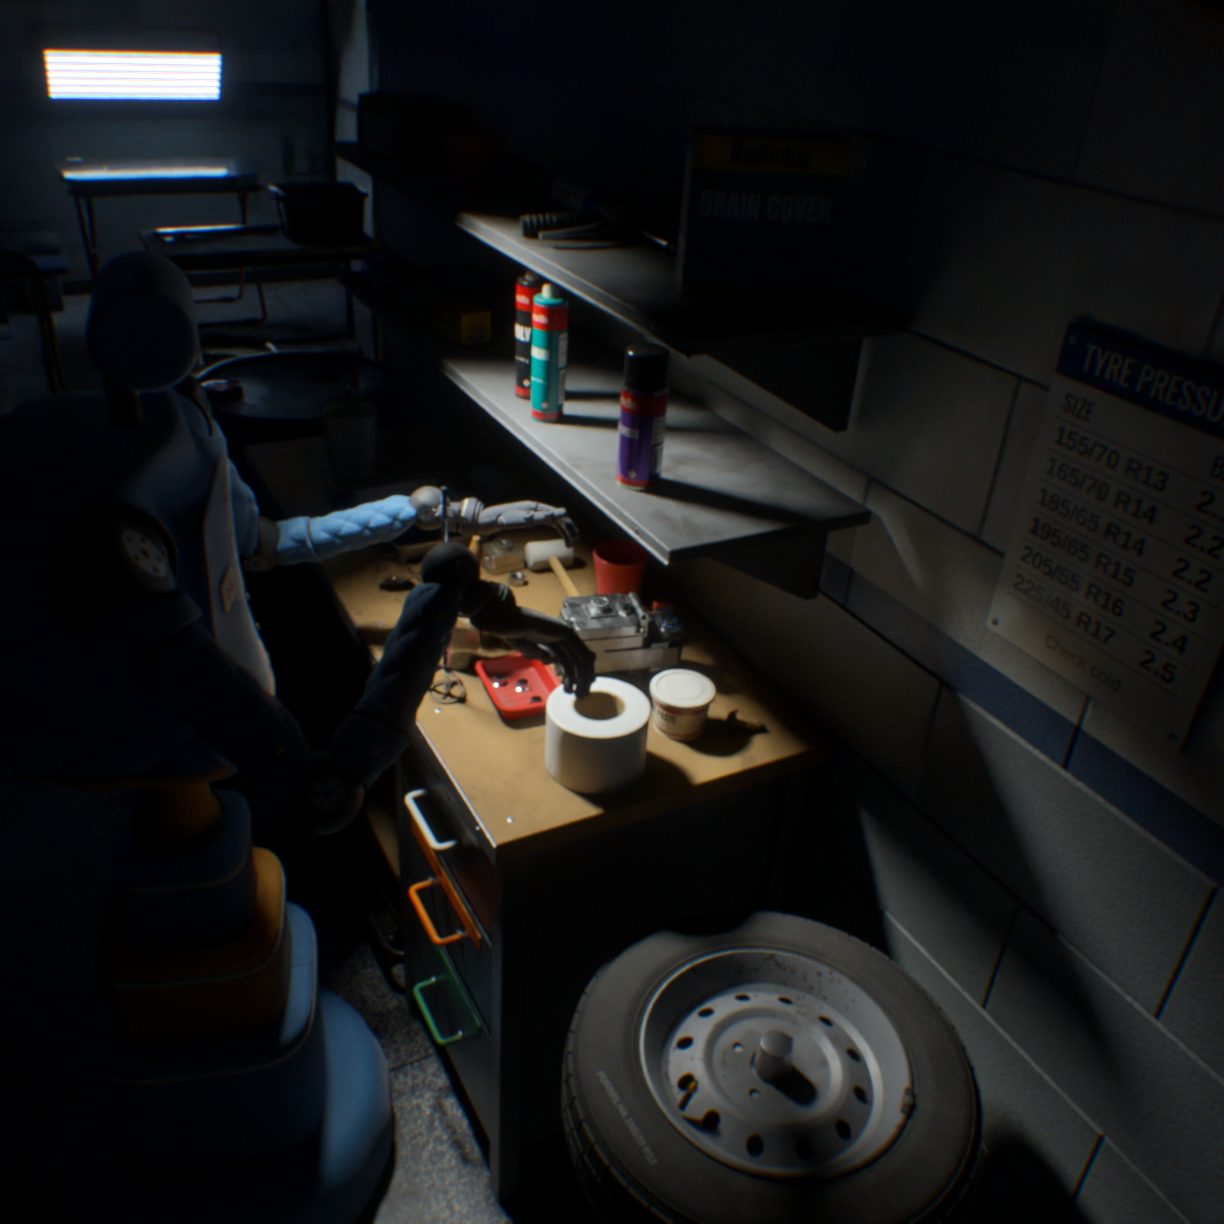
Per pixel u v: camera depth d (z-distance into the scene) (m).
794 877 2.007
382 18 3.001
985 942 1.592
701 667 1.966
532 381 1.811
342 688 2.782
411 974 2.301
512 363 2.086
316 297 6.990
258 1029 1.765
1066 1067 1.498
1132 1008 1.377
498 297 2.473
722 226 1.446
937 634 1.555
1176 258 1.136
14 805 2.846
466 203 1.936
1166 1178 1.383
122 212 6.626
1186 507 1.173
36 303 4.509
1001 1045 1.604
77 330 6.151
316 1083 1.892
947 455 1.472
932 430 1.487
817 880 1.943
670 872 1.823
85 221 6.558
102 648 1.170
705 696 1.761
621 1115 1.363
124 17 6.029
